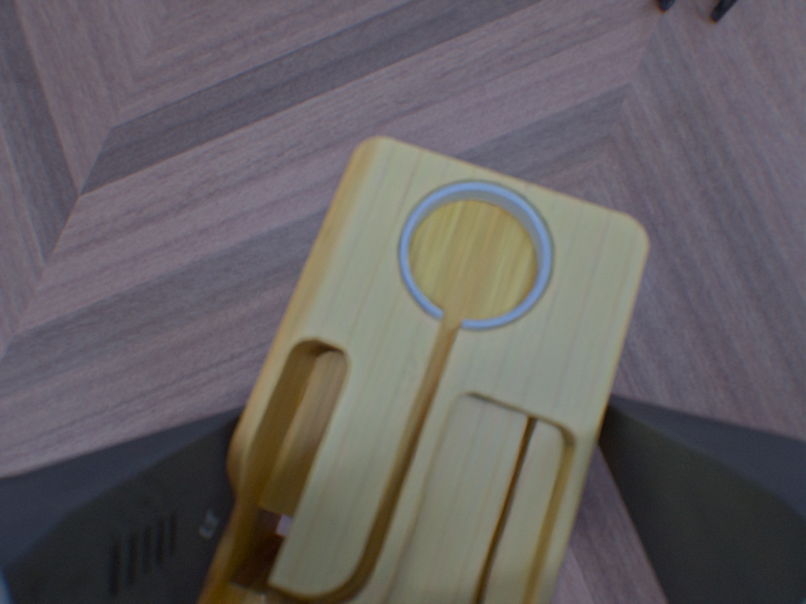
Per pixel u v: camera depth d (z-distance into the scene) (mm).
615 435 83
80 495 51
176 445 70
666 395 181
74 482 55
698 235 185
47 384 201
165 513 63
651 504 70
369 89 200
